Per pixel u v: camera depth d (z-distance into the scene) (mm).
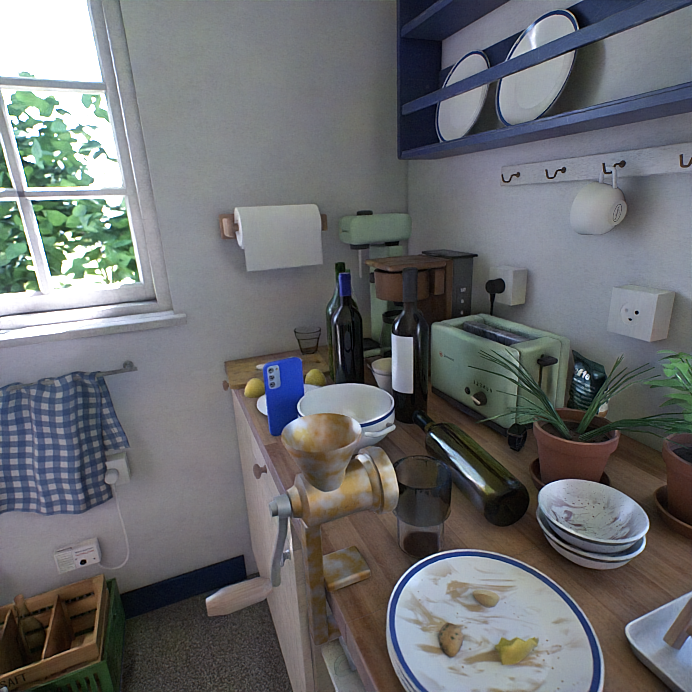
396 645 455
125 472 1344
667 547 608
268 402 907
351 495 522
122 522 1359
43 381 1191
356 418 964
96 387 1239
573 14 846
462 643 459
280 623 1188
